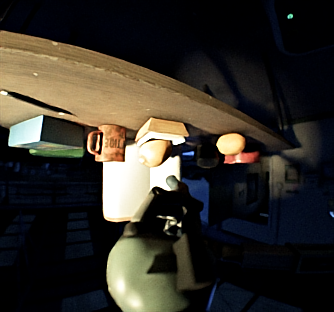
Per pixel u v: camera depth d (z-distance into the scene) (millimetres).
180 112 265
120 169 483
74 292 3570
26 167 3770
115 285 67
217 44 791
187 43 802
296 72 932
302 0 270
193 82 1274
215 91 1421
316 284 2660
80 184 10934
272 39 675
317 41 408
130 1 506
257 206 4060
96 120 301
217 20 611
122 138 349
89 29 642
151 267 73
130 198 490
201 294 67
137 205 500
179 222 430
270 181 2283
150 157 313
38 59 102
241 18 576
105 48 814
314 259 316
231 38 727
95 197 12554
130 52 876
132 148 510
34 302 2747
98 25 625
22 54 90
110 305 3285
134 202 496
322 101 1306
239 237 2661
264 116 2034
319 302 2063
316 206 1630
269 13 356
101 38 724
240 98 1532
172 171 582
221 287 3880
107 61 137
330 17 287
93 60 128
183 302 59
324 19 304
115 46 807
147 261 76
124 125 347
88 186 12290
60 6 463
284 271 368
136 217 107
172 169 583
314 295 2326
